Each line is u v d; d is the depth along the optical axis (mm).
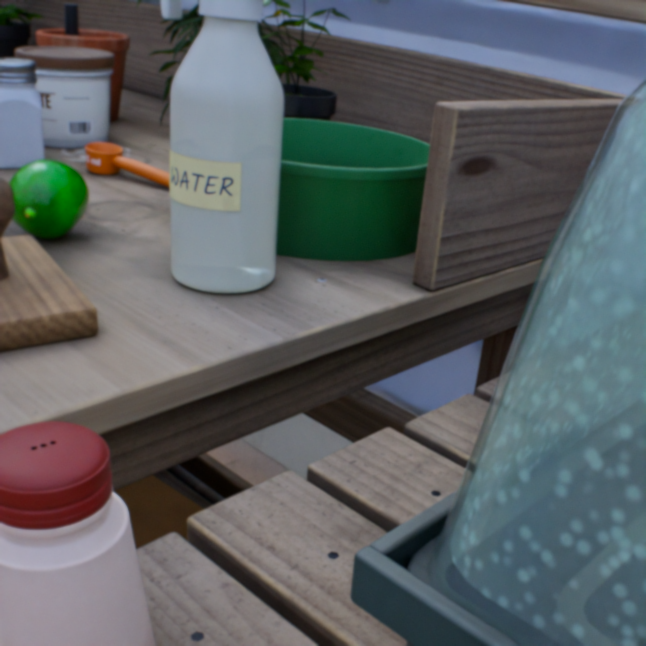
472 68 803
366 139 732
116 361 411
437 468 455
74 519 228
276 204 509
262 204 492
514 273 641
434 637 223
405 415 1148
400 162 723
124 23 1153
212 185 472
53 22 1279
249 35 455
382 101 889
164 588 340
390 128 894
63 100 785
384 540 242
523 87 773
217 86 447
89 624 240
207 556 383
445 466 458
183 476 1554
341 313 507
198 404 487
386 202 591
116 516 249
